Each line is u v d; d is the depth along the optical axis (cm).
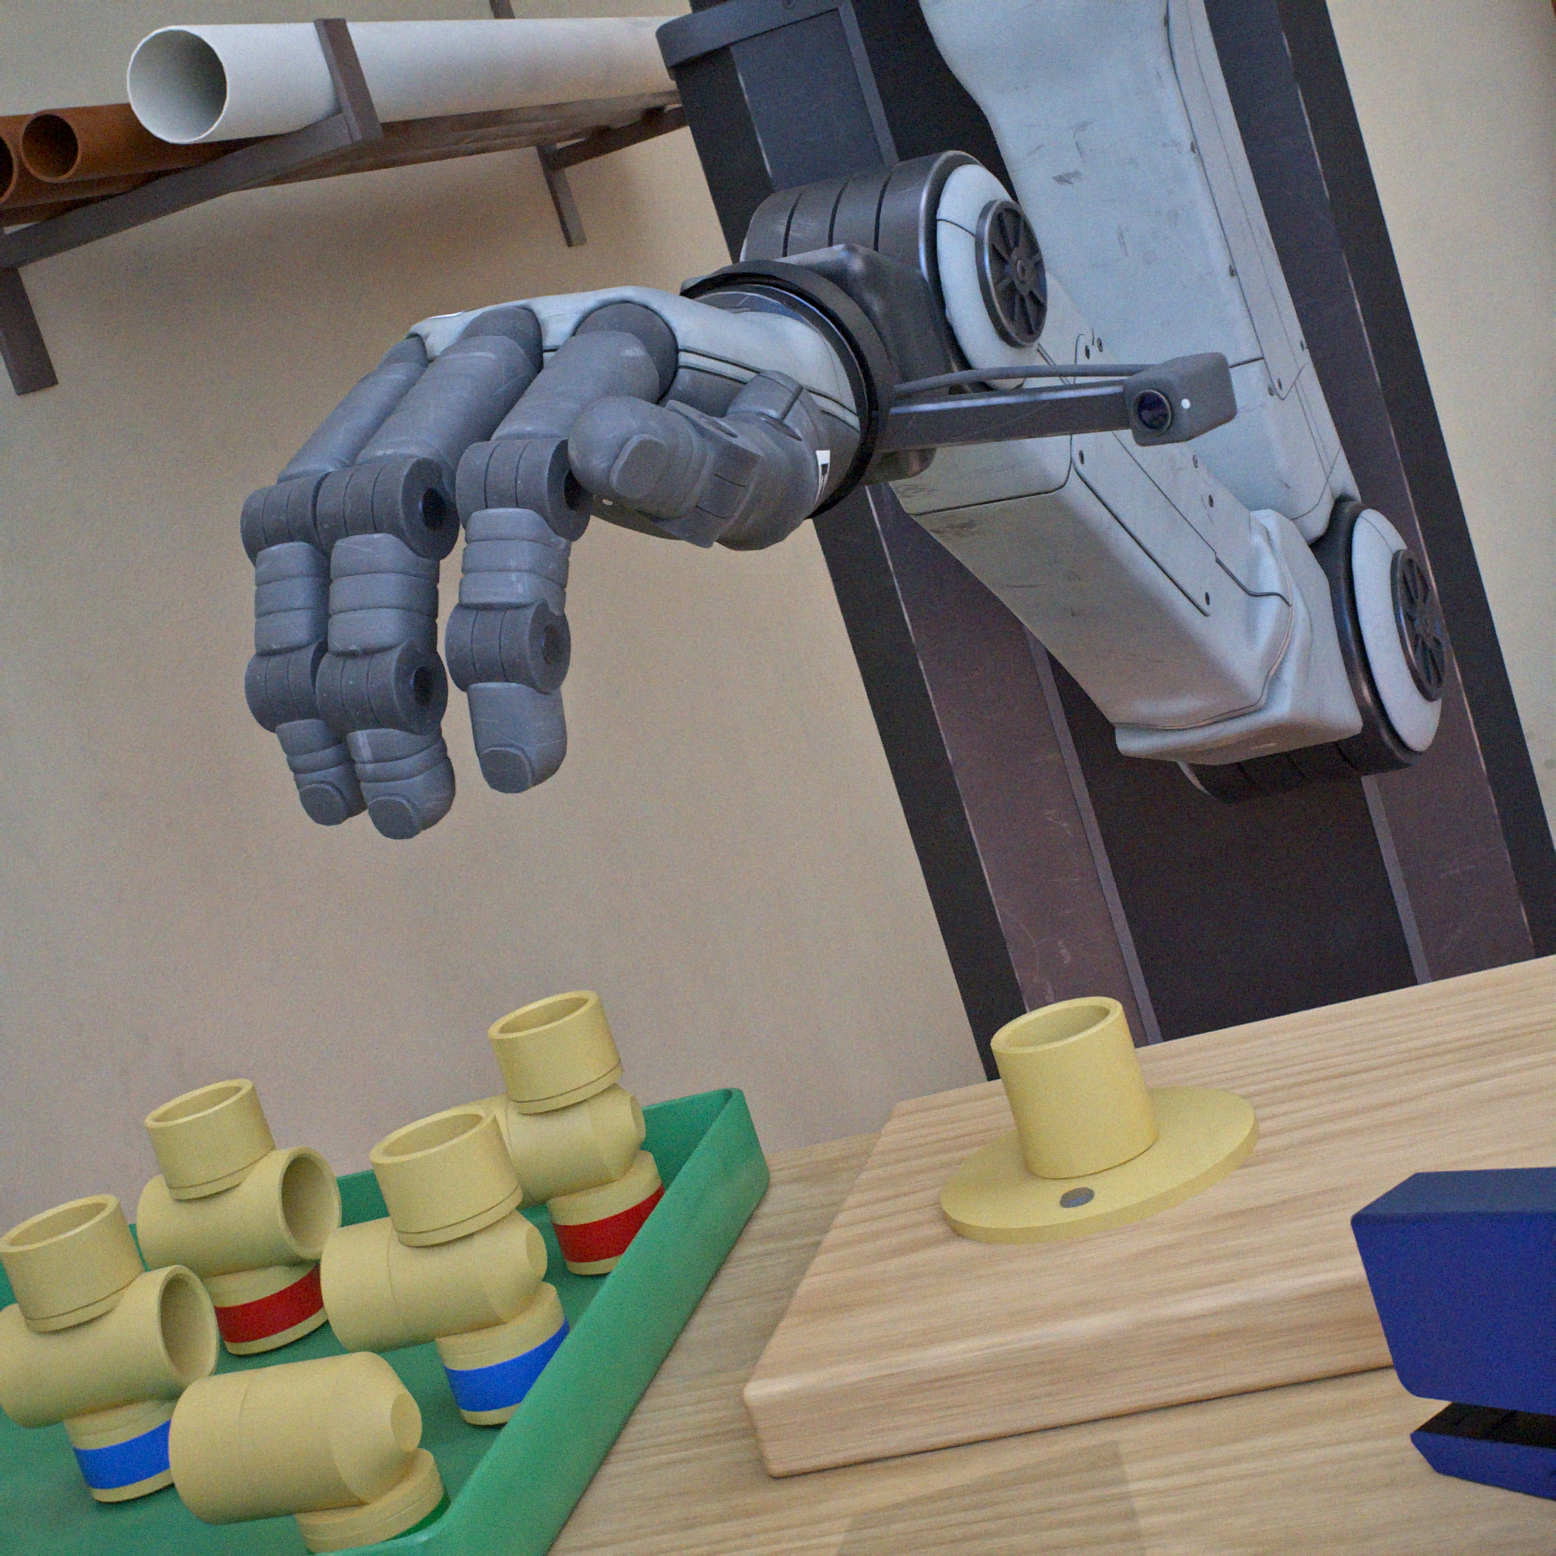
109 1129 105.7
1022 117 98.0
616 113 167.4
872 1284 63.4
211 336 129.6
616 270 187.9
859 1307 62.3
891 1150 71.9
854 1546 56.3
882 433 70.7
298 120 105.2
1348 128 112.8
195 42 102.3
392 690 53.9
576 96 138.4
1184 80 97.3
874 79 110.4
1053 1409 58.2
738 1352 68.1
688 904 171.0
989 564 86.5
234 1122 77.2
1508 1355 49.0
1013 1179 65.6
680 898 169.9
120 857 111.2
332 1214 79.0
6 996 101.6
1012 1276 61.2
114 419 119.3
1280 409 100.4
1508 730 117.1
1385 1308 51.1
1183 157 96.9
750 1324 69.6
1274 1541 51.2
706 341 59.6
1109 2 94.7
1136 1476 55.3
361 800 57.2
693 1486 61.4
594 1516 61.6
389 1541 56.0
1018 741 115.2
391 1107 127.7
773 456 57.3
